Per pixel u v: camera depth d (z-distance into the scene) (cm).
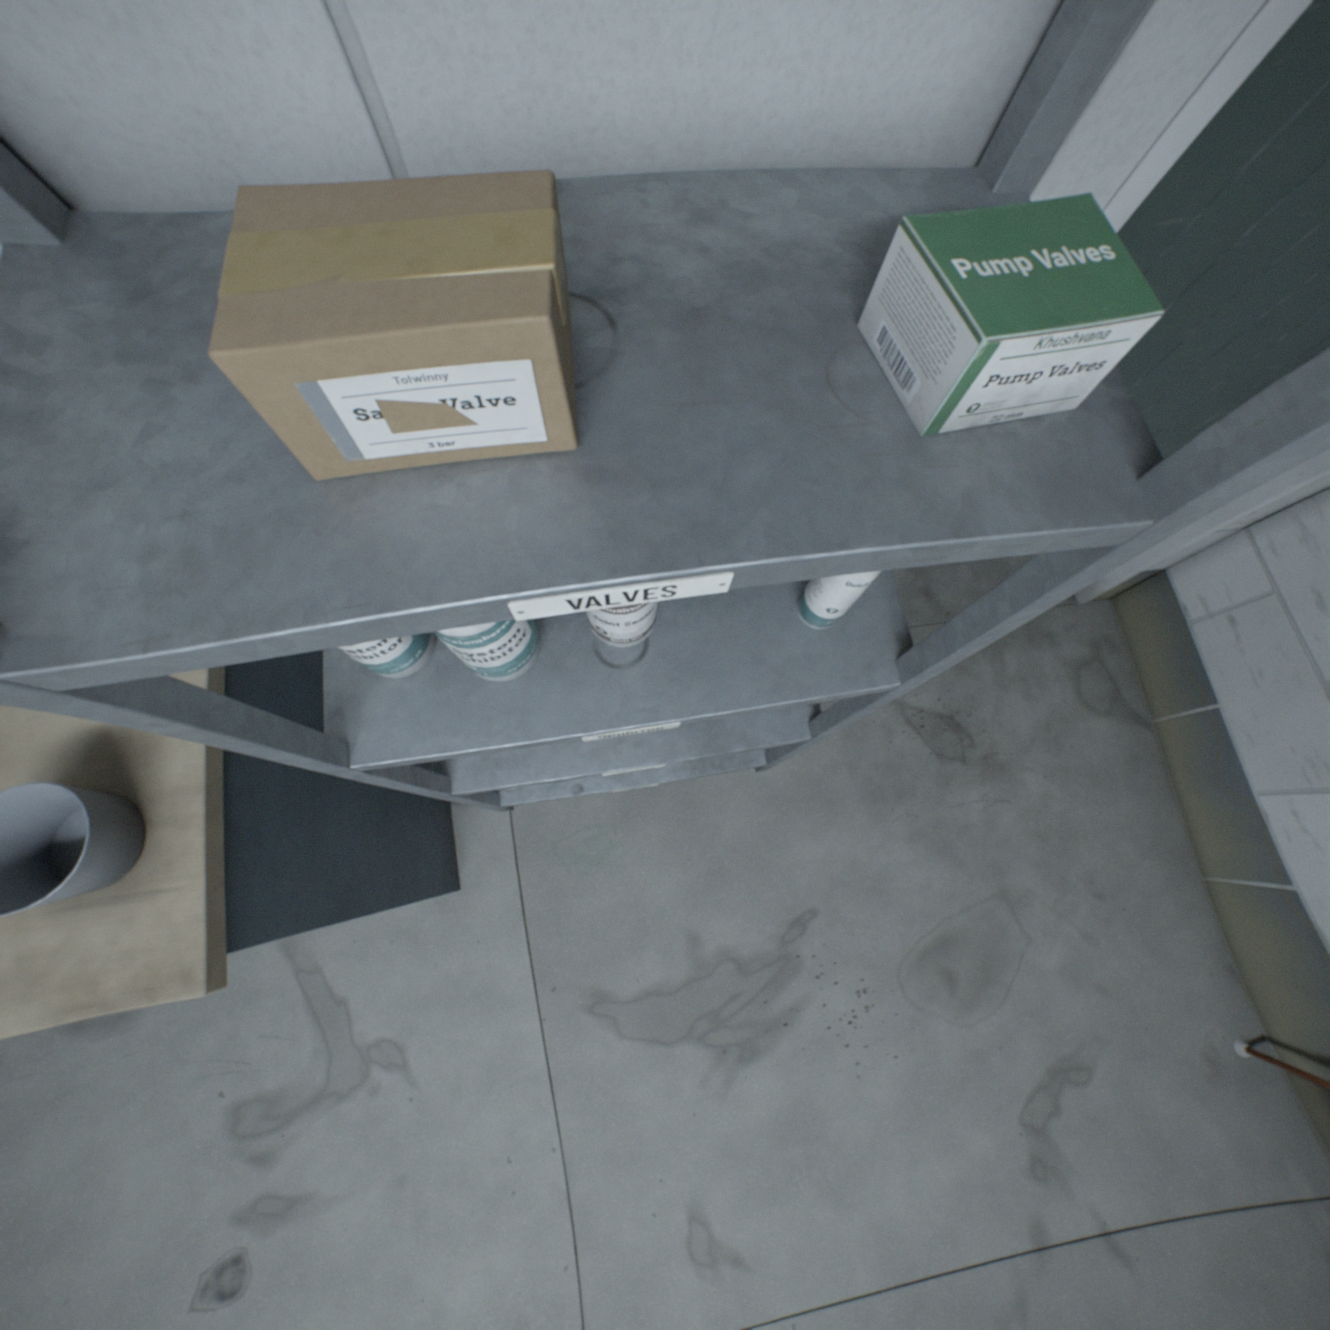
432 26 26.7
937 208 35.0
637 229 32.6
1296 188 62.9
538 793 128.4
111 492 26.2
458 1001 127.6
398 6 26.0
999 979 134.9
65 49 26.5
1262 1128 128.4
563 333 23.6
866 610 65.7
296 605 25.1
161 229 31.0
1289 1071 124.0
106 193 31.1
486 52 27.8
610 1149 120.4
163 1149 115.2
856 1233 117.9
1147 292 24.6
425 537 26.3
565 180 33.7
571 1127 121.3
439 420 24.2
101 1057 119.1
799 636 64.5
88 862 44.5
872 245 33.4
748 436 28.7
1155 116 36.4
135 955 48.1
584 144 32.7
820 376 30.1
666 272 31.6
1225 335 83.8
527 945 132.3
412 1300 110.5
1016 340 23.2
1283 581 116.1
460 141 31.3
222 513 26.2
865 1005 132.1
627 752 96.0
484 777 93.6
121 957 48.0
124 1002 47.0
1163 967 137.2
